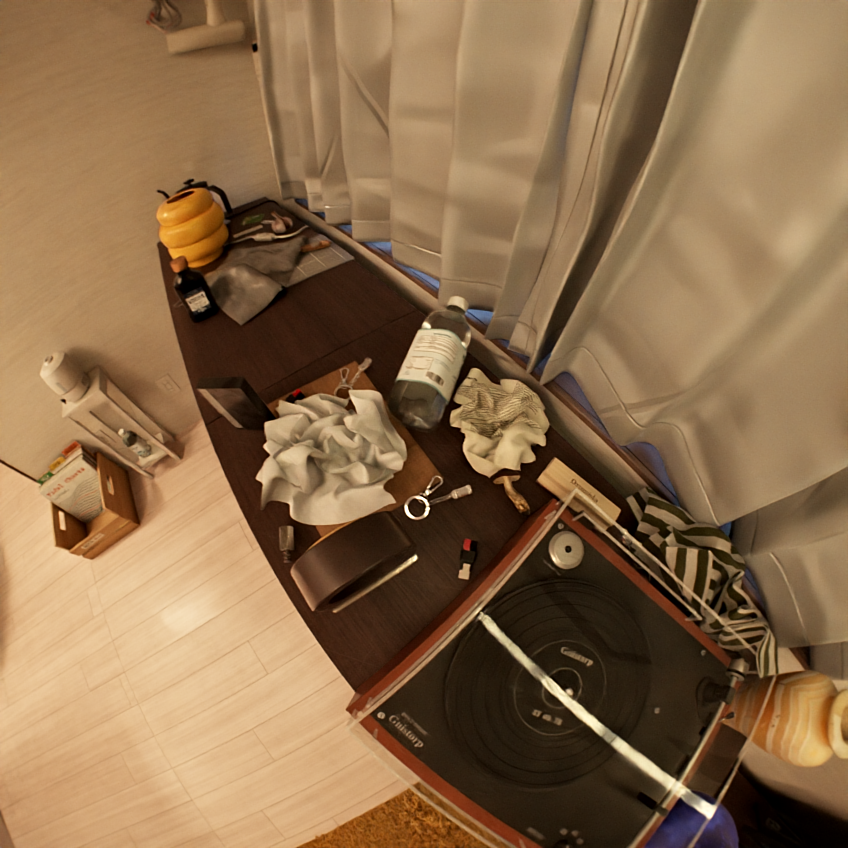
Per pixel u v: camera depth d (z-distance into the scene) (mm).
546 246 363
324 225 837
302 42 397
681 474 359
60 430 882
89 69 300
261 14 371
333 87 443
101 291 748
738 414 272
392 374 498
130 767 543
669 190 226
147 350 1021
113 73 349
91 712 624
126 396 1032
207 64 489
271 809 579
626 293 331
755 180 144
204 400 460
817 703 110
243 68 559
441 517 382
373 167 521
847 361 138
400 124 389
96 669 738
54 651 715
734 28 81
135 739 620
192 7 336
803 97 77
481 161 341
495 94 265
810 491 214
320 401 409
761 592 280
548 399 520
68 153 410
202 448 1361
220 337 537
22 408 701
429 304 653
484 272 488
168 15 308
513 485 407
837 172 80
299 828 548
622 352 367
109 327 845
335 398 422
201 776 603
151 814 450
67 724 553
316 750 743
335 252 694
